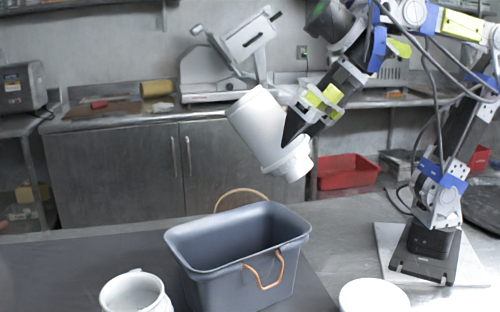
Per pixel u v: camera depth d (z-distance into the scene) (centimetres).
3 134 173.5
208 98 201.4
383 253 70.0
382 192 98.2
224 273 48.1
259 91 56.7
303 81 246.5
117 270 68.2
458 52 302.3
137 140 193.6
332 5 48.2
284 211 61.7
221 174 211.3
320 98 50.8
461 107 61.0
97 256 72.5
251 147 58.5
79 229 82.7
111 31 237.1
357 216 86.4
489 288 58.3
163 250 74.9
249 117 55.9
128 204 205.1
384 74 242.2
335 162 276.9
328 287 62.9
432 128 324.0
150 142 195.6
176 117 192.2
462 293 58.1
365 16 48.3
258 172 216.1
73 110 204.9
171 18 243.2
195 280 47.4
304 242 54.9
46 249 74.2
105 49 240.4
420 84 283.8
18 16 217.8
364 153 315.8
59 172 189.5
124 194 202.5
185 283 55.8
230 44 191.9
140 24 239.9
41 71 215.2
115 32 237.9
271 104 56.7
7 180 254.6
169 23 244.1
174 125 195.3
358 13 50.6
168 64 254.0
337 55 242.9
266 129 55.9
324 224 83.5
